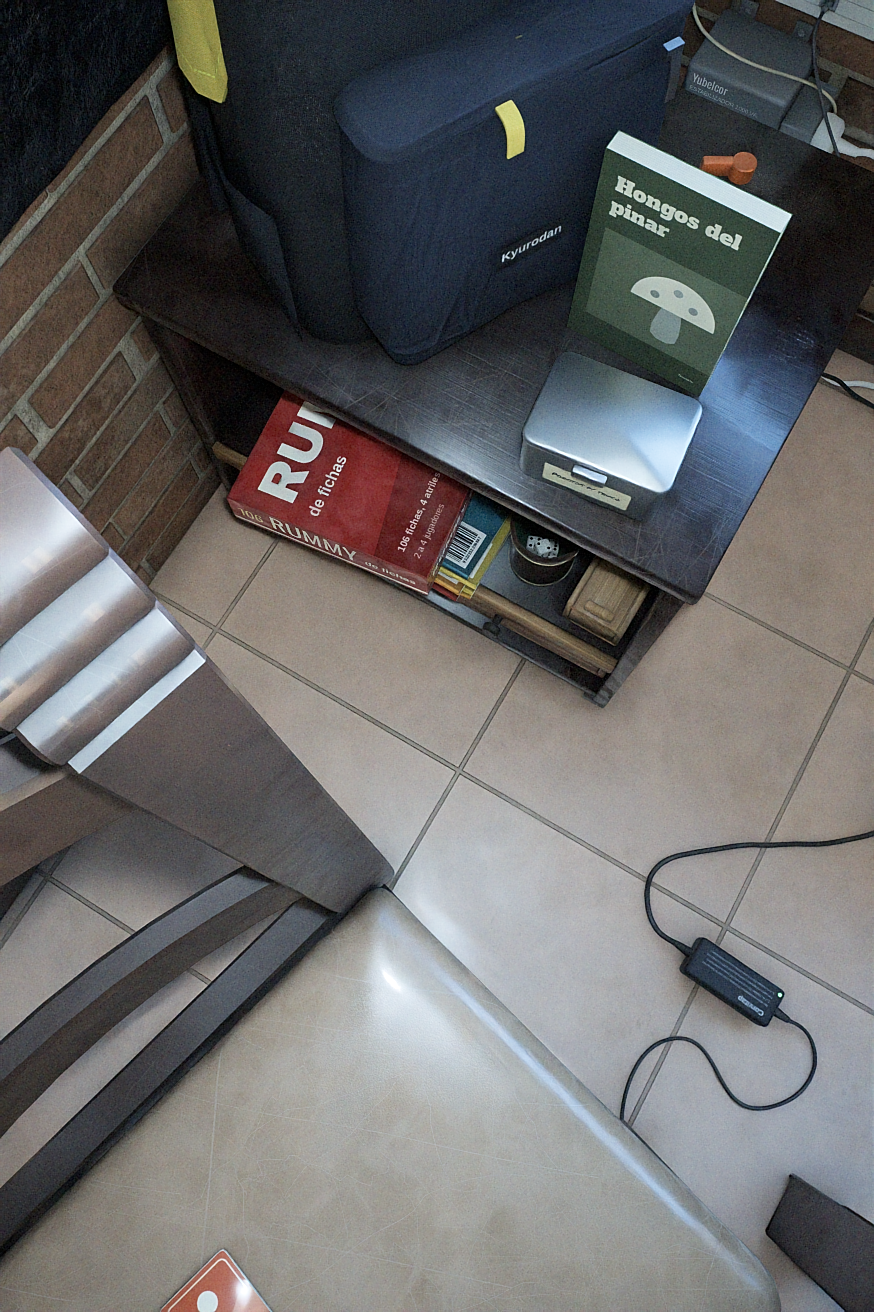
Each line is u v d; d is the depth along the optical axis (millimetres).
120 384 928
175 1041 655
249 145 595
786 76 947
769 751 1141
